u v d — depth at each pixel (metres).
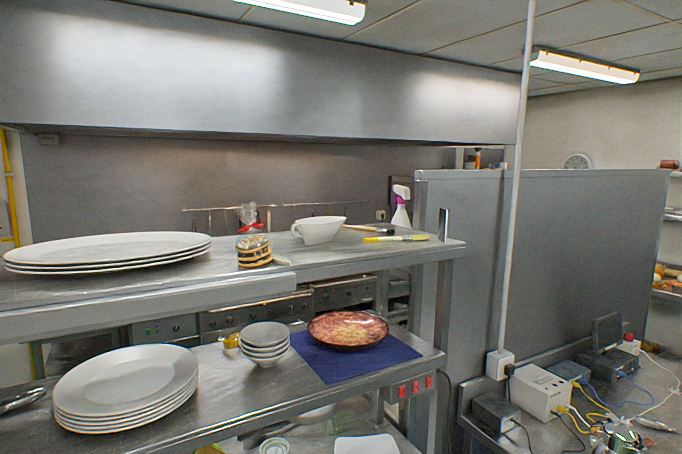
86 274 0.709
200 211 3.072
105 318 0.617
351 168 3.686
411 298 1.283
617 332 1.789
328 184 3.593
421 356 1.032
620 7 1.795
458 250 1.016
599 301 1.867
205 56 1.998
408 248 0.949
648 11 1.830
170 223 2.977
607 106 3.692
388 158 3.877
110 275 0.705
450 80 2.819
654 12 1.849
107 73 1.805
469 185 1.311
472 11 1.869
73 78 1.747
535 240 1.540
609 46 2.409
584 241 1.717
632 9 1.816
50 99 1.719
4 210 2.433
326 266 0.827
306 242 0.967
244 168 3.189
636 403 1.534
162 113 1.943
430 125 2.794
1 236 2.495
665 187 2.016
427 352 1.056
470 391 1.448
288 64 2.216
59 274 0.662
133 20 1.822
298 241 1.009
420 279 1.267
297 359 1.009
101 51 1.781
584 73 2.760
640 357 1.896
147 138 2.810
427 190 1.223
